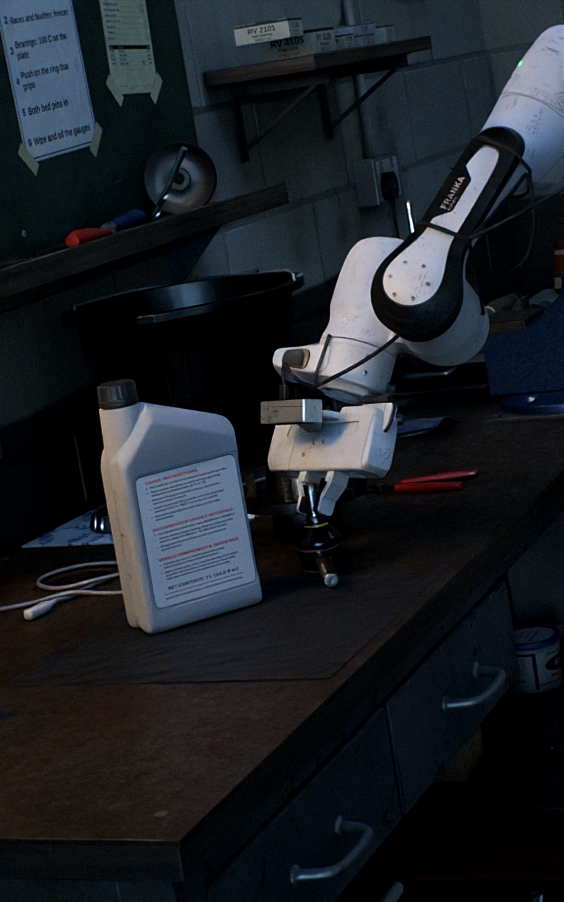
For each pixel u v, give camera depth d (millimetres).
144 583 2068
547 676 3976
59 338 2804
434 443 2832
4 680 2012
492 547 2270
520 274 4819
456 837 3463
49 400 2766
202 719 1791
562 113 2218
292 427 2303
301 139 3655
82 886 1604
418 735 2076
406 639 2000
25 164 2678
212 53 3331
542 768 3576
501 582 2371
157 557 2073
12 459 2673
